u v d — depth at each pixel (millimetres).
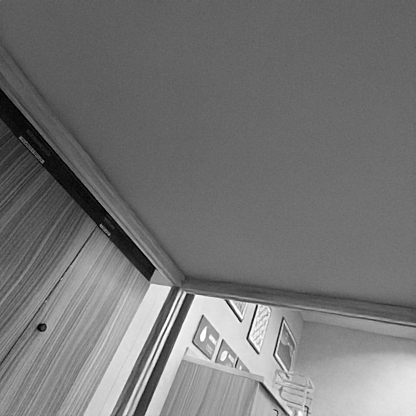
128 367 2189
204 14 428
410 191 526
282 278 872
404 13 355
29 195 985
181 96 539
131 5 453
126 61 525
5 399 938
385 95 427
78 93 615
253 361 3853
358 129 476
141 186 775
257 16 408
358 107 451
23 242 972
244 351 3631
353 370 4953
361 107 450
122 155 711
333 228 655
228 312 3284
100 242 1216
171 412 2366
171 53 487
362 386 4778
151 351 949
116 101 598
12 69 608
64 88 618
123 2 453
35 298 1007
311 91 457
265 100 492
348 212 607
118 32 491
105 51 524
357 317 821
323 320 5478
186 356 2610
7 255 934
